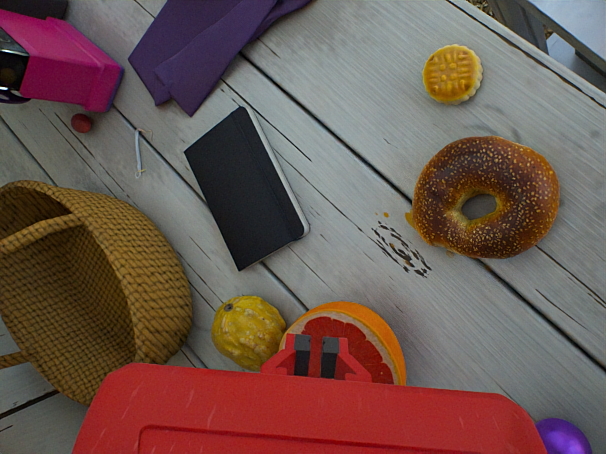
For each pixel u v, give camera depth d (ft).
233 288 1.655
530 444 0.656
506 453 0.654
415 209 1.244
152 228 1.716
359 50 1.348
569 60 3.101
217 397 0.708
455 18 1.217
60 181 2.050
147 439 0.640
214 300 1.702
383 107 1.331
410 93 1.291
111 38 1.815
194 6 1.605
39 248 1.917
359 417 0.695
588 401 1.161
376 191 1.368
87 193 1.736
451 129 1.249
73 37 1.770
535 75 1.144
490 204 1.222
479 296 1.260
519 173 1.087
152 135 1.764
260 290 1.601
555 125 1.134
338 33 1.373
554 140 1.138
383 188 1.357
